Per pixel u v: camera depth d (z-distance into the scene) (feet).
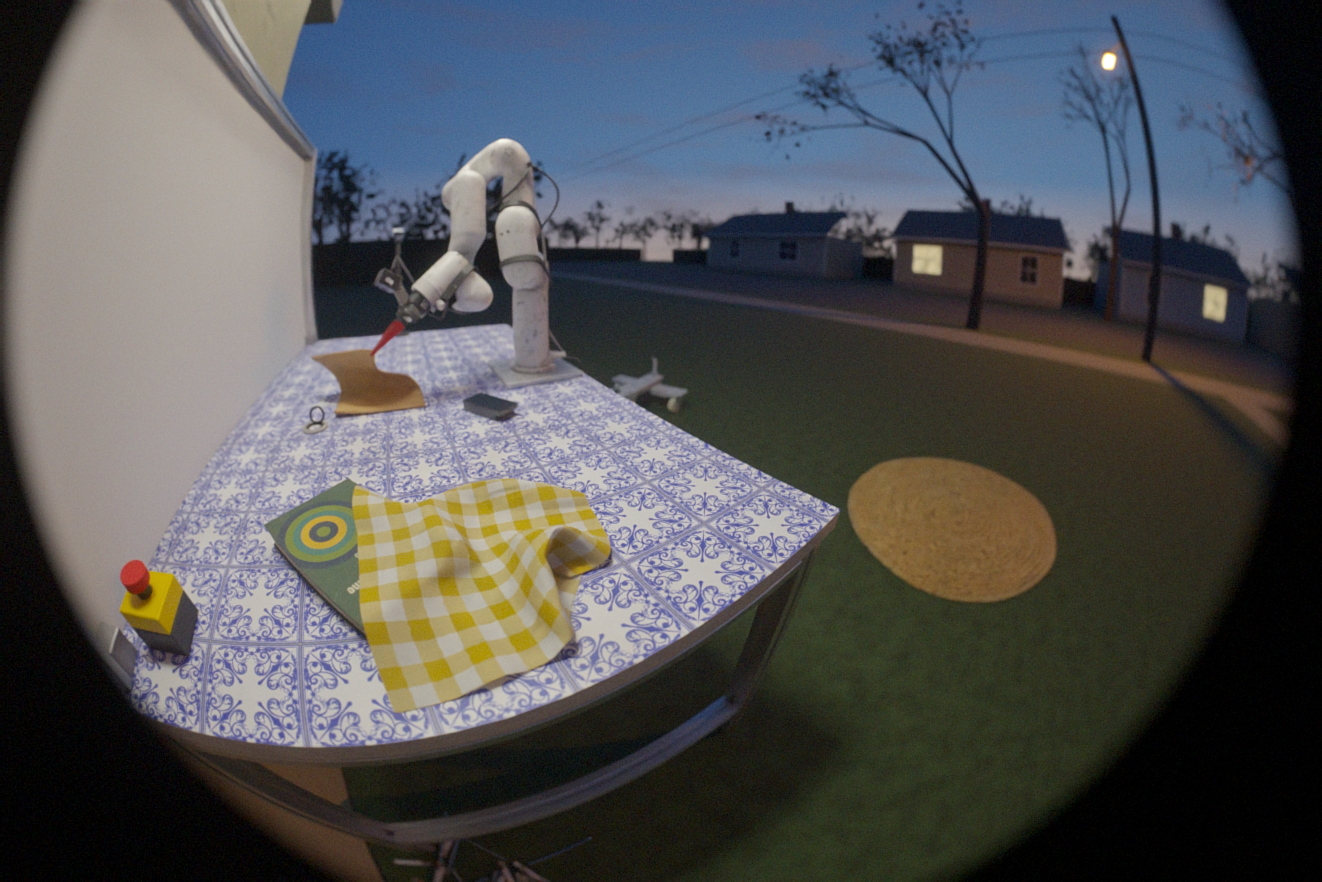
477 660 0.626
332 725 0.252
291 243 2.927
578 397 2.694
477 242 2.690
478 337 4.416
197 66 0.629
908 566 3.303
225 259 1.436
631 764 1.130
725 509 1.442
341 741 0.222
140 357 0.521
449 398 2.478
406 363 3.177
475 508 1.303
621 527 1.325
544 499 1.401
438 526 1.023
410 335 4.316
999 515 3.620
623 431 2.184
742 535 1.268
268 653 0.333
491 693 0.546
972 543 3.291
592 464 1.796
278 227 2.487
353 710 0.331
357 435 1.732
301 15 2.229
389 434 1.826
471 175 2.523
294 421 1.686
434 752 0.380
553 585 0.864
